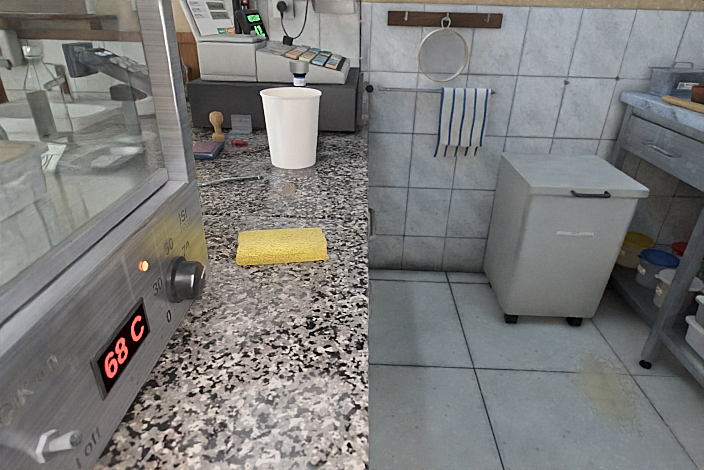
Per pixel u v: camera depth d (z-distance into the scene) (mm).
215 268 522
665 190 2079
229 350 398
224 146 973
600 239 1692
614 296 2155
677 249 1909
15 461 215
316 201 709
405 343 1816
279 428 326
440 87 1900
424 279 2252
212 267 524
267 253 530
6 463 209
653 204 2113
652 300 1785
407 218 2190
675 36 1779
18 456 217
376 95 1923
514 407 1535
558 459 1360
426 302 2075
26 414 221
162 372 373
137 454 305
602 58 1825
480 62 1848
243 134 1068
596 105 1912
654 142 1699
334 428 327
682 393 1609
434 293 2142
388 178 2097
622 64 1834
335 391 359
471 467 1329
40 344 229
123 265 307
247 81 1074
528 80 1874
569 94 1895
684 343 1554
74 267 278
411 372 1672
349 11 1772
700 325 1497
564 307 1850
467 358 1746
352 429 327
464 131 1890
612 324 1959
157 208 361
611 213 1638
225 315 443
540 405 1545
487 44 1815
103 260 287
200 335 416
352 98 1055
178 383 362
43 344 231
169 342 406
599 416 1509
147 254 341
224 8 1550
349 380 370
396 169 2075
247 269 522
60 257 270
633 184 1621
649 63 1828
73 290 257
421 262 2304
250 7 1768
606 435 1441
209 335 416
